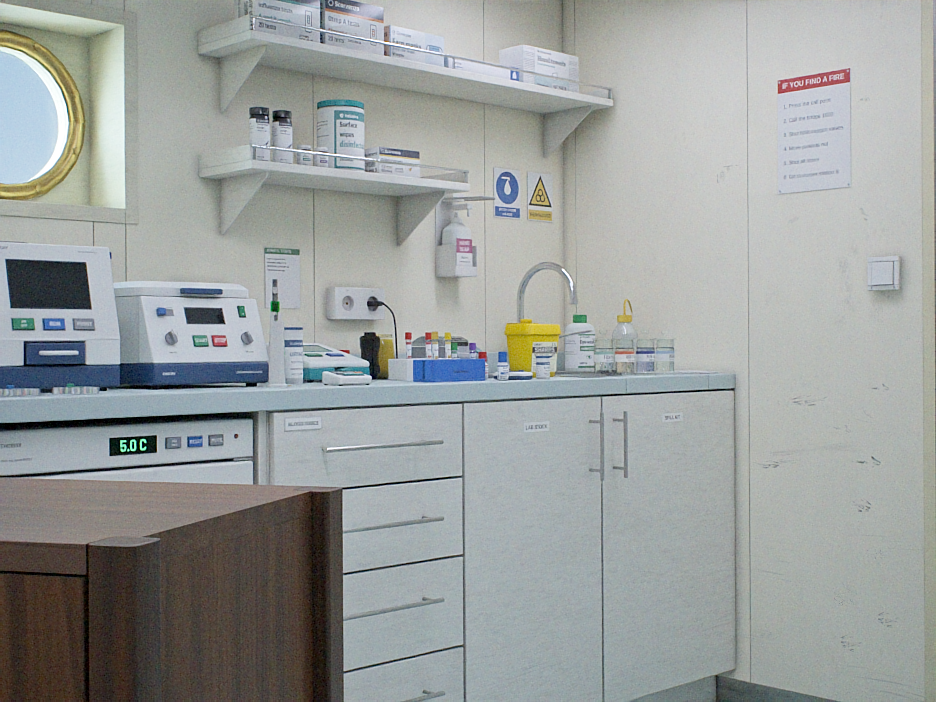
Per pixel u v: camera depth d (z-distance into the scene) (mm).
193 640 929
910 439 3166
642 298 3756
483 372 2981
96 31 3003
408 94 3543
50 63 2977
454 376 2914
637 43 3764
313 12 3082
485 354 3026
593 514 3123
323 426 2566
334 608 1137
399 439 2702
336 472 2588
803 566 3381
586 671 3104
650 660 3272
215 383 2584
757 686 3482
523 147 3854
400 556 2703
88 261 2428
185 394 2348
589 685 3111
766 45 3452
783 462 3422
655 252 3721
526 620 2962
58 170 2989
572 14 3943
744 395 3508
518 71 3529
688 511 3382
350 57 3127
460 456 2822
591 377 3160
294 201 3280
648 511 3268
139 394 2285
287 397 2503
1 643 853
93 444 2255
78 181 3049
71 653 838
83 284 2409
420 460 2742
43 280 2357
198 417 2527
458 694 2816
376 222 3464
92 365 2399
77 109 3020
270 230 3229
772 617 3449
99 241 2910
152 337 2500
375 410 2658
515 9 3832
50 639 842
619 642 3189
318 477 2557
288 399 2504
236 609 994
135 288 2535
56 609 841
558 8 3962
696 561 3405
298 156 3074
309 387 2577
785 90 3409
